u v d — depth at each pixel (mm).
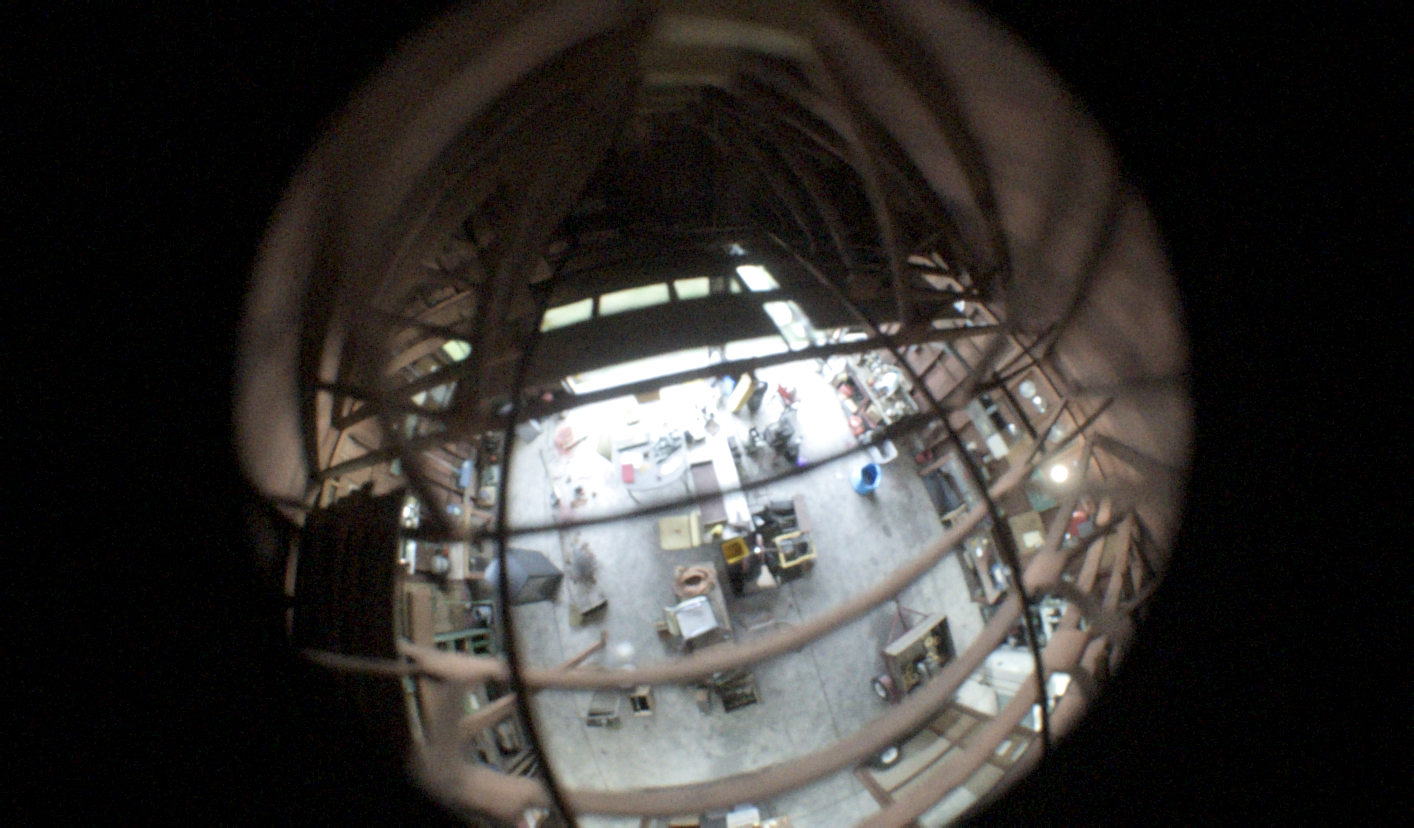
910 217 1744
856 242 2576
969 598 2250
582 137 618
